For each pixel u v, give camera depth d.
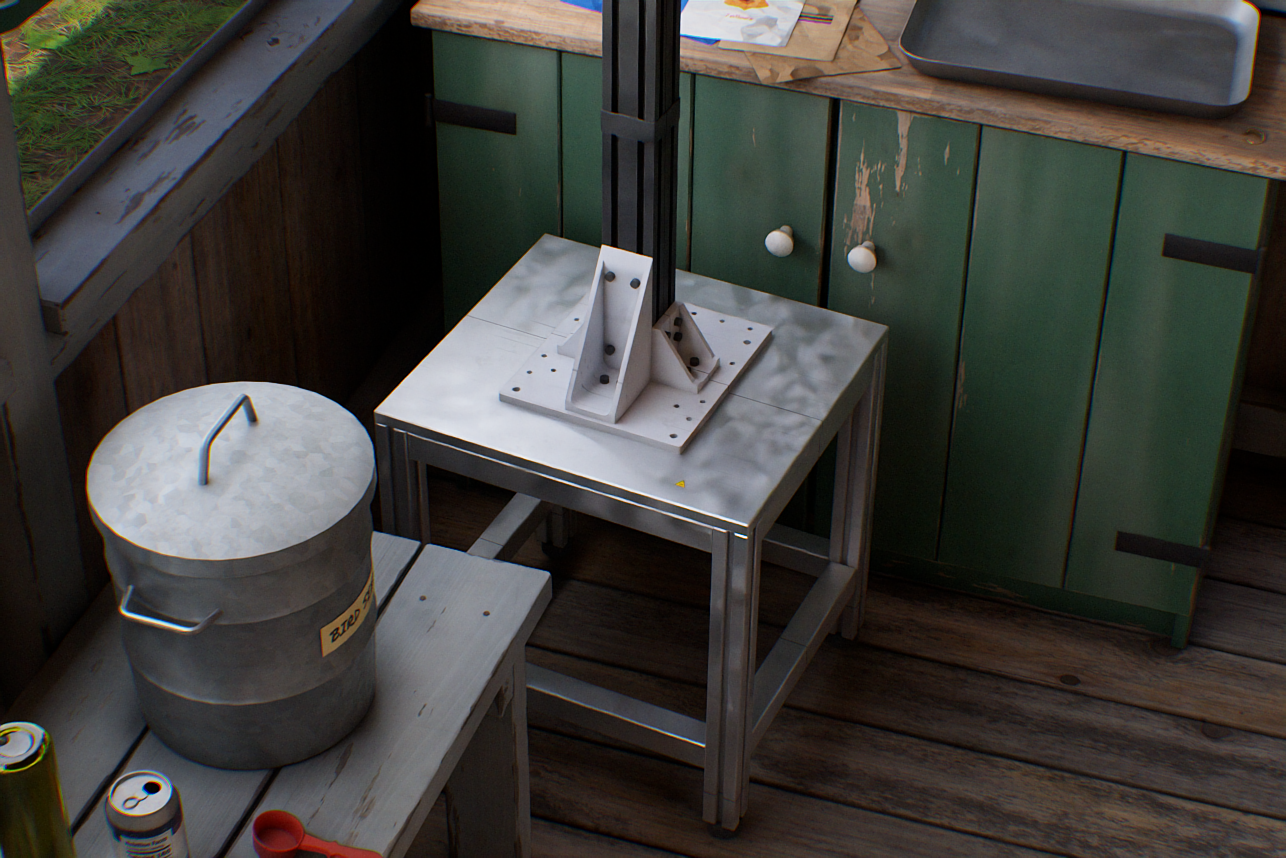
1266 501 3.253
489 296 2.787
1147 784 2.812
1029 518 2.942
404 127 3.184
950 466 2.937
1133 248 2.678
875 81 2.676
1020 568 2.991
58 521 2.334
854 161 2.735
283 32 2.662
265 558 2.065
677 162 2.536
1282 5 2.814
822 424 2.602
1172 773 2.827
